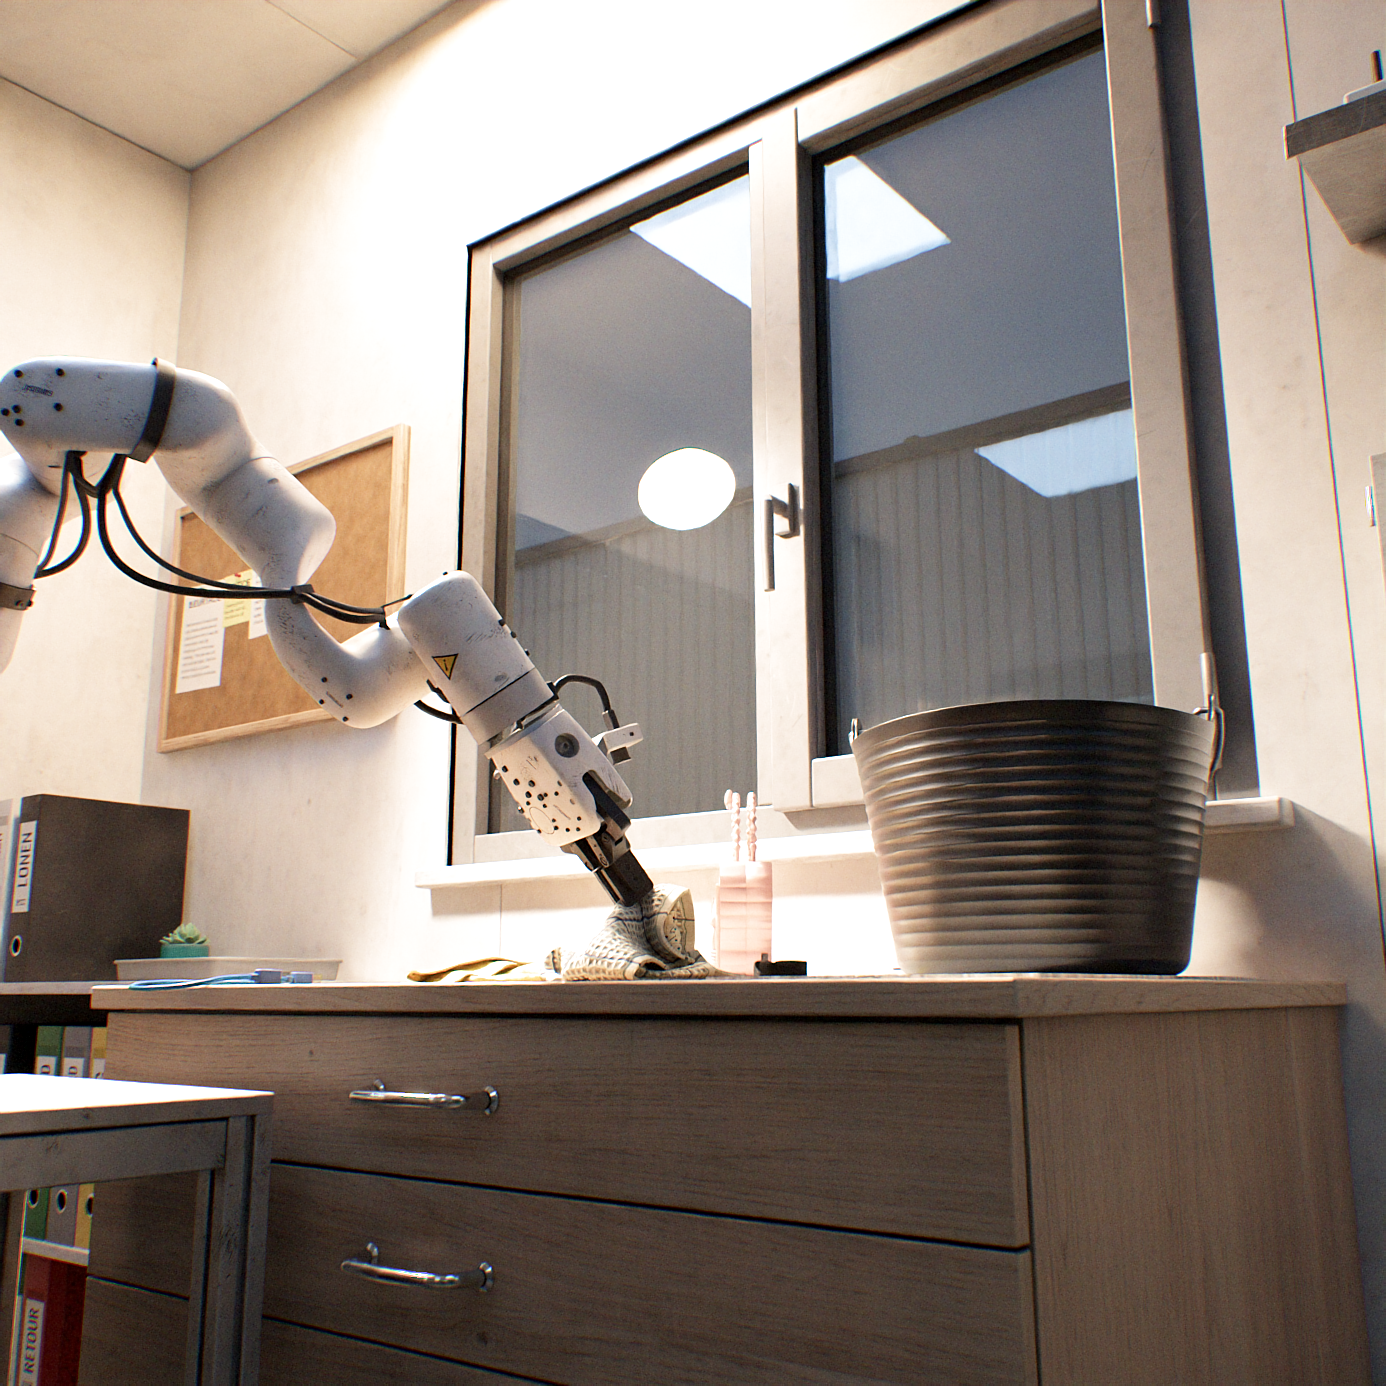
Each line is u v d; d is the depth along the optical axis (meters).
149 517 2.832
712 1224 0.881
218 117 2.831
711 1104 0.897
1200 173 1.569
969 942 1.182
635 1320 0.906
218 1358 1.031
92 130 2.848
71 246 2.776
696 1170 0.896
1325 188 1.330
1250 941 1.385
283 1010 1.224
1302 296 1.459
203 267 2.923
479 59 2.434
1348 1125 1.303
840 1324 0.814
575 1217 0.952
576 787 1.115
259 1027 1.209
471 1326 0.996
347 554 2.412
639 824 1.932
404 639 1.164
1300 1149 1.175
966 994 0.785
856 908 1.675
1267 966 1.371
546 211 2.273
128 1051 1.331
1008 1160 0.766
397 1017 1.099
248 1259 1.061
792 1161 0.852
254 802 2.490
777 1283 0.845
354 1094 1.052
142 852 2.493
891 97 1.837
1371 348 1.406
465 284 2.360
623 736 1.186
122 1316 1.265
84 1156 0.976
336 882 2.306
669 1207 0.920
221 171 2.943
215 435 1.147
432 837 2.175
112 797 2.688
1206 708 1.268
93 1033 2.111
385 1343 1.058
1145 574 1.510
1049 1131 0.803
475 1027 1.043
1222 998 1.034
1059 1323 0.780
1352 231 1.406
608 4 2.240
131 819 2.485
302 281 2.674
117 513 2.777
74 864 2.389
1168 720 1.182
